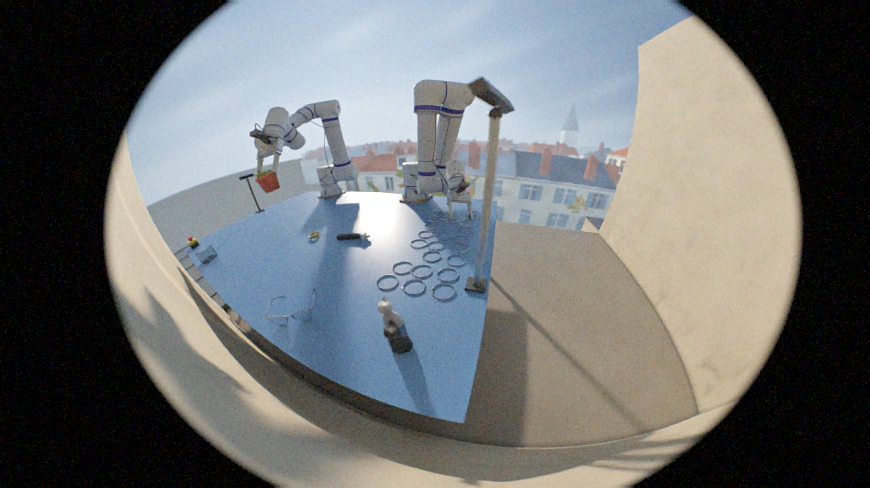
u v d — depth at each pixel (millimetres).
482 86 201
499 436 474
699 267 716
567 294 1347
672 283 943
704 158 661
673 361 588
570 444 363
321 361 285
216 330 323
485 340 1020
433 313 440
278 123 509
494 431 502
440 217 1005
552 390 674
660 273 1105
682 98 679
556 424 488
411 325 403
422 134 806
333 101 916
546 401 621
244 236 763
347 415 373
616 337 908
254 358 400
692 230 827
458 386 269
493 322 1147
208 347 172
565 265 1707
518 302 1306
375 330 382
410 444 276
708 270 632
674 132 908
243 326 847
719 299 482
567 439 394
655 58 729
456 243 759
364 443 188
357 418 387
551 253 1911
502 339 1021
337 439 157
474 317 430
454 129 894
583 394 611
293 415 169
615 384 610
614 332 949
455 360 323
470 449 332
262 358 496
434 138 838
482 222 402
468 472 140
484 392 709
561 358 852
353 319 404
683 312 746
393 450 197
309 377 676
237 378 160
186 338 117
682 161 892
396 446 230
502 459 236
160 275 178
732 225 476
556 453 269
